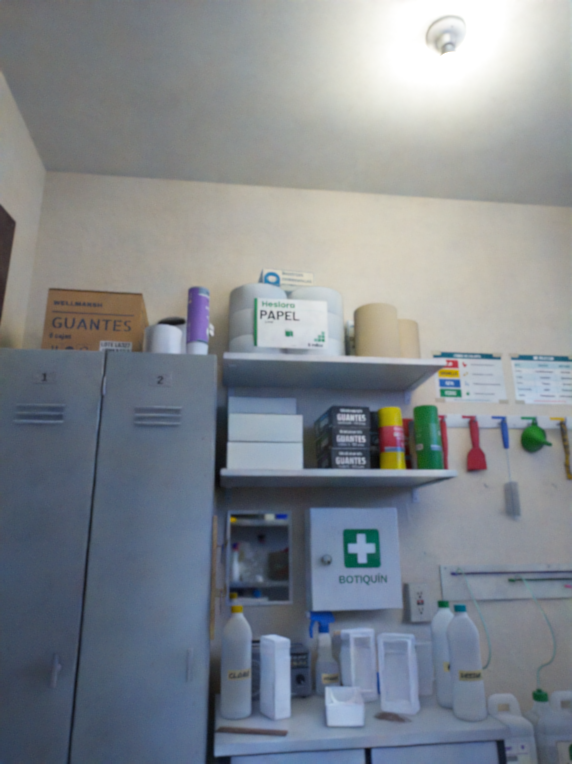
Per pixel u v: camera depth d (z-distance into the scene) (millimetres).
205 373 1497
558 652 1837
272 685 1431
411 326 1947
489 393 2083
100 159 2065
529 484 1999
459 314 2170
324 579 1698
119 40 1584
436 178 2195
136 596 1313
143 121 1885
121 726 1231
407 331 1934
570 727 1726
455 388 2071
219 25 1543
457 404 2055
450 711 1465
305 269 2143
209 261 2101
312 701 1576
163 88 1751
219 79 1720
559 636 1852
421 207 2299
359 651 1626
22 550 1311
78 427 1412
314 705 1536
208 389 1485
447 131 1947
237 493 1857
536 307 2226
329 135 1959
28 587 1289
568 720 1620
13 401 1410
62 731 1214
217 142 1986
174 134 1946
